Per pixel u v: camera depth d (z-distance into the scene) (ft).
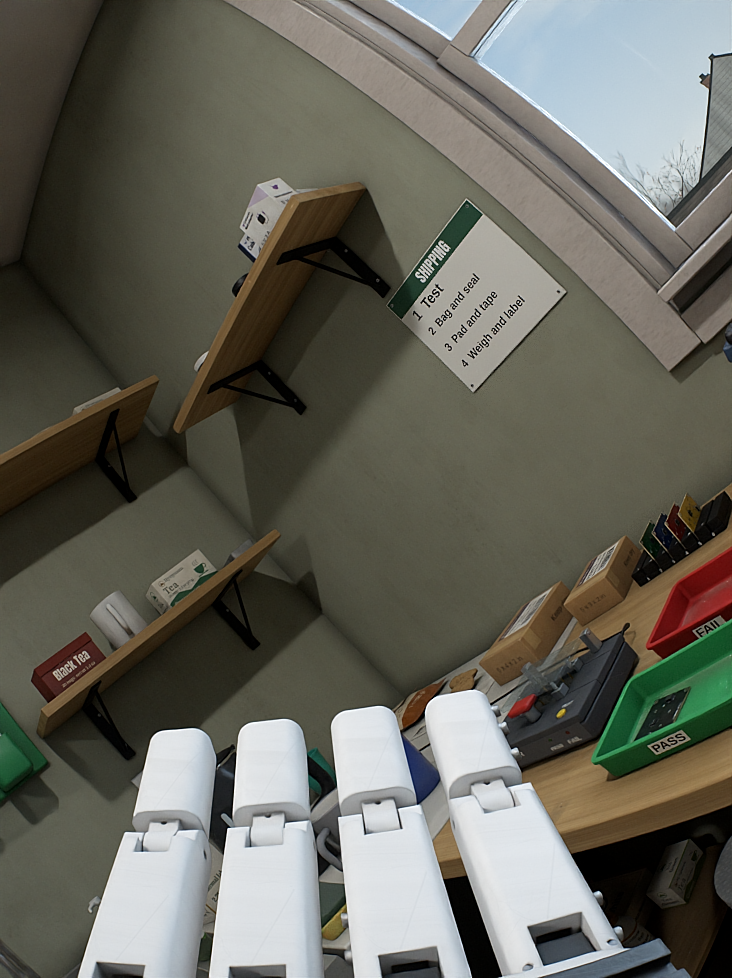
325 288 3.887
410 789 0.391
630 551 3.236
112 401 4.486
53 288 5.441
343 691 4.973
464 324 3.496
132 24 3.669
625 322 2.964
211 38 3.436
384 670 5.165
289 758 0.426
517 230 3.103
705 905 3.291
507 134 2.887
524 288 3.217
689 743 1.535
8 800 3.371
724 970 3.232
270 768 0.416
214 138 3.798
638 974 0.171
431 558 4.376
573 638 3.156
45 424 4.900
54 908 3.117
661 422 3.131
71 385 5.202
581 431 3.407
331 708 4.849
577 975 0.176
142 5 3.546
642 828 1.519
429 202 3.283
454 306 3.479
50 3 3.319
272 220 3.244
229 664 4.657
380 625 4.947
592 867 4.735
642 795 1.536
